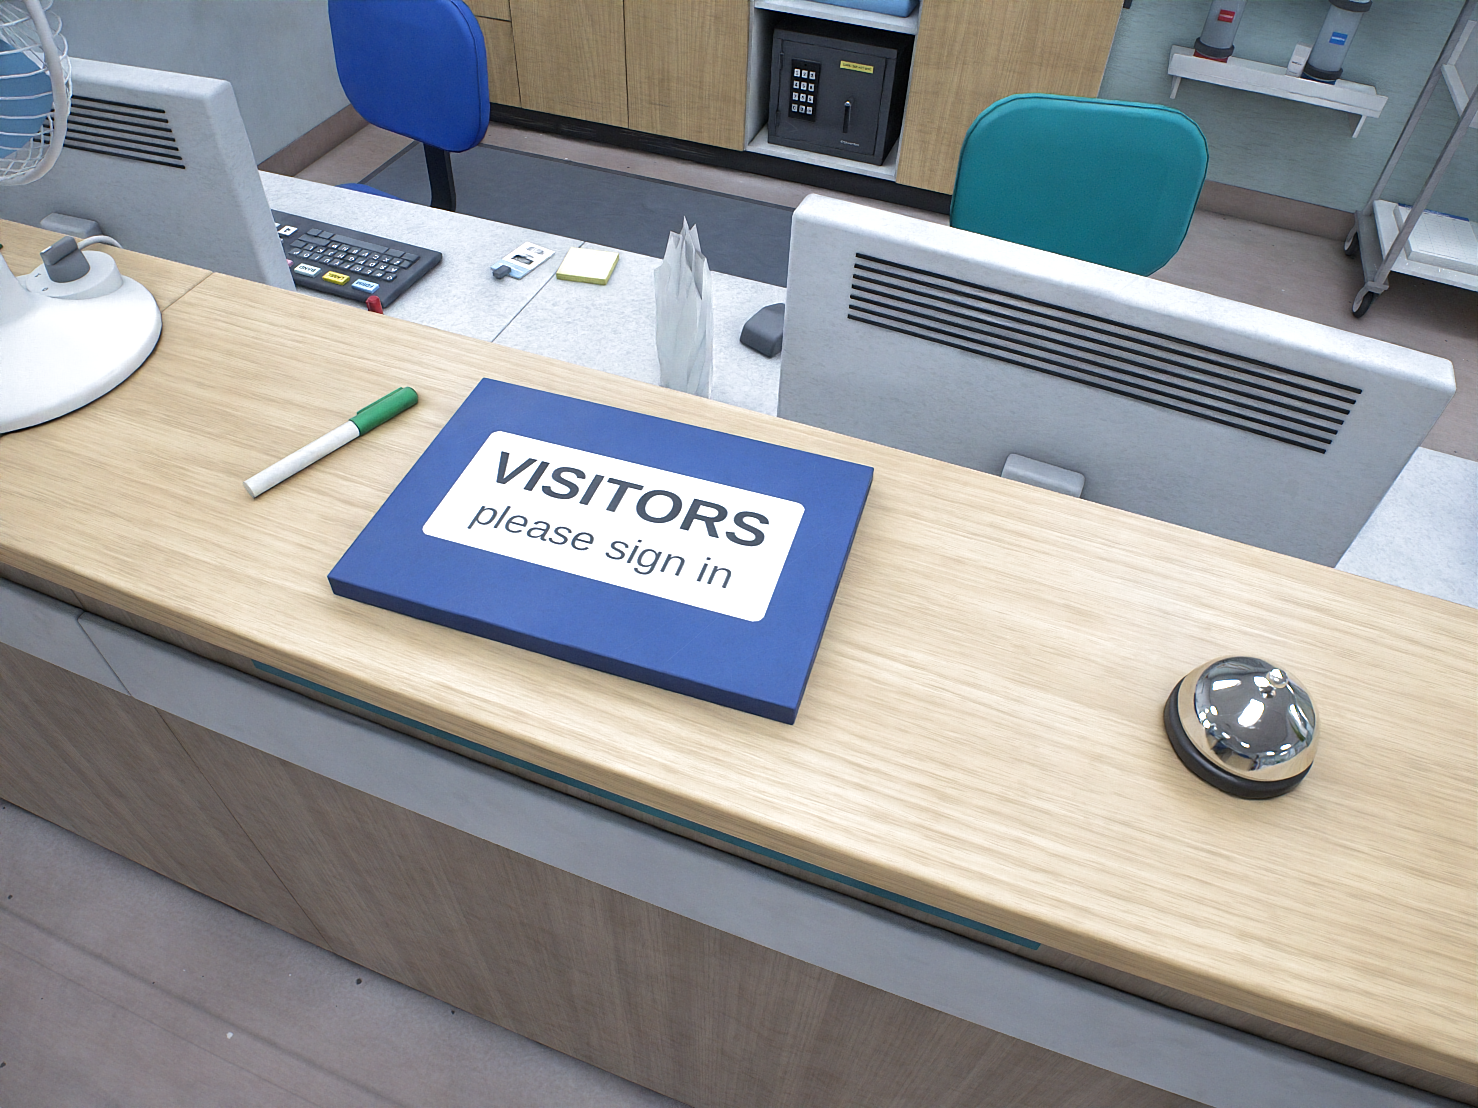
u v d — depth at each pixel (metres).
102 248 0.879
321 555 0.639
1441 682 0.604
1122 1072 0.714
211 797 1.081
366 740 0.767
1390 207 2.905
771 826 0.526
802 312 0.875
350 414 0.734
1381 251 2.826
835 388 0.918
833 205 0.820
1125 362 0.780
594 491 0.663
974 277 0.785
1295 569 0.664
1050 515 0.690
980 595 0.638
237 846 1.190
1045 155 1.554
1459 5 2.591
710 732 0.562
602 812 0.721
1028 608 0.632
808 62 2.919
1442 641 0.626
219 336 0.793
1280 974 0.478
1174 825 0.532
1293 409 0.749
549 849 0.790
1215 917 0.497
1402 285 2.980
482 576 0.609
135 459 0.693
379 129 3.395
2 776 1.432
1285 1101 0.658
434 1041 1.435
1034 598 0.638
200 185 1.014
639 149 3.340
